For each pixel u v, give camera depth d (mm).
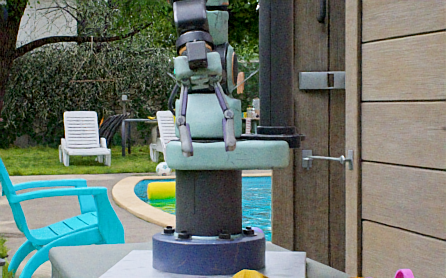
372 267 1930
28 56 21964
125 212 8984
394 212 1832
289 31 1419
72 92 22738
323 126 2192
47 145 22628
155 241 1379
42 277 5547
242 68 24016
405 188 1787
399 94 1807
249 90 24207
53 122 22693
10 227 7886
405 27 1782
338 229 2201
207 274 1330
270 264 1423
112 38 20734
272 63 1413
